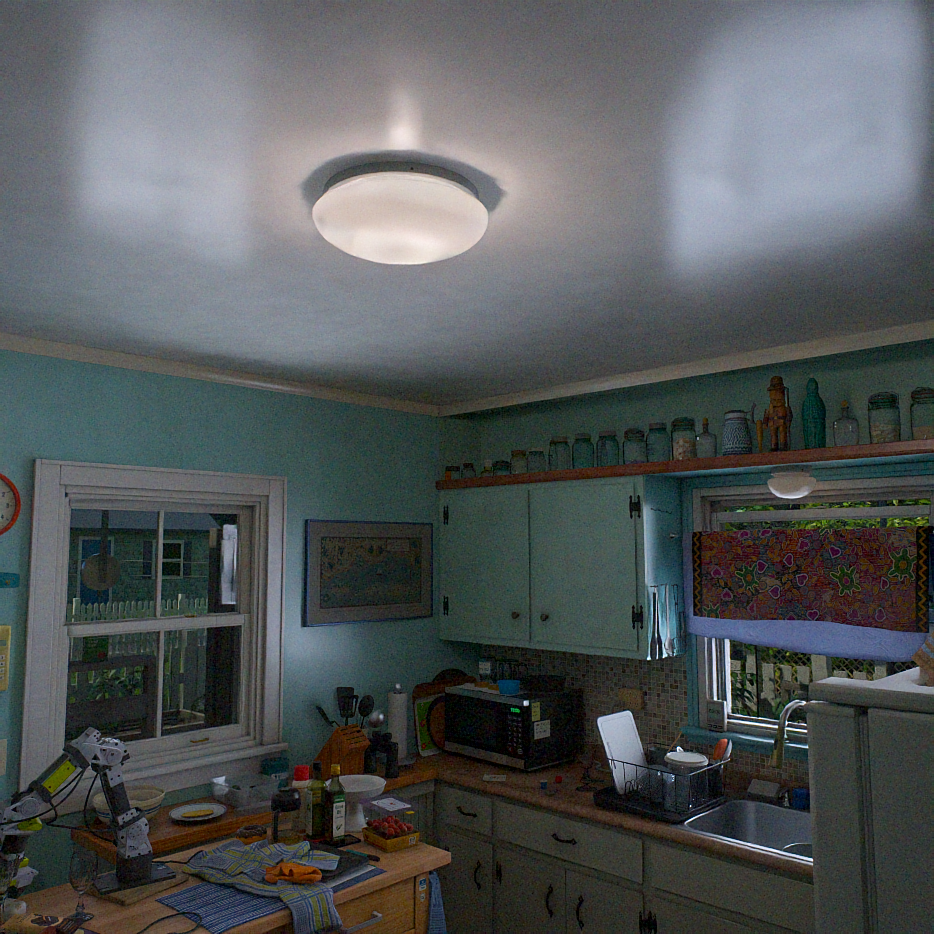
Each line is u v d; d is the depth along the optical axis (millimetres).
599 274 2251
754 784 3288
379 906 2533
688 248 2059
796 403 3343
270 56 1255
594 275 2259
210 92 1353
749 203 1793
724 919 2751
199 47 1232
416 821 3580
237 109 1405
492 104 1392
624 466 3480
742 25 1184
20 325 2739
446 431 4335
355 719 3786
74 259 2123
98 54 1249
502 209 1820
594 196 1755
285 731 3522
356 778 3081
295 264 2165
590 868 3129
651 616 3416
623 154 1569
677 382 3705
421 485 4182
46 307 2539
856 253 2098
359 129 1473
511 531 3897
